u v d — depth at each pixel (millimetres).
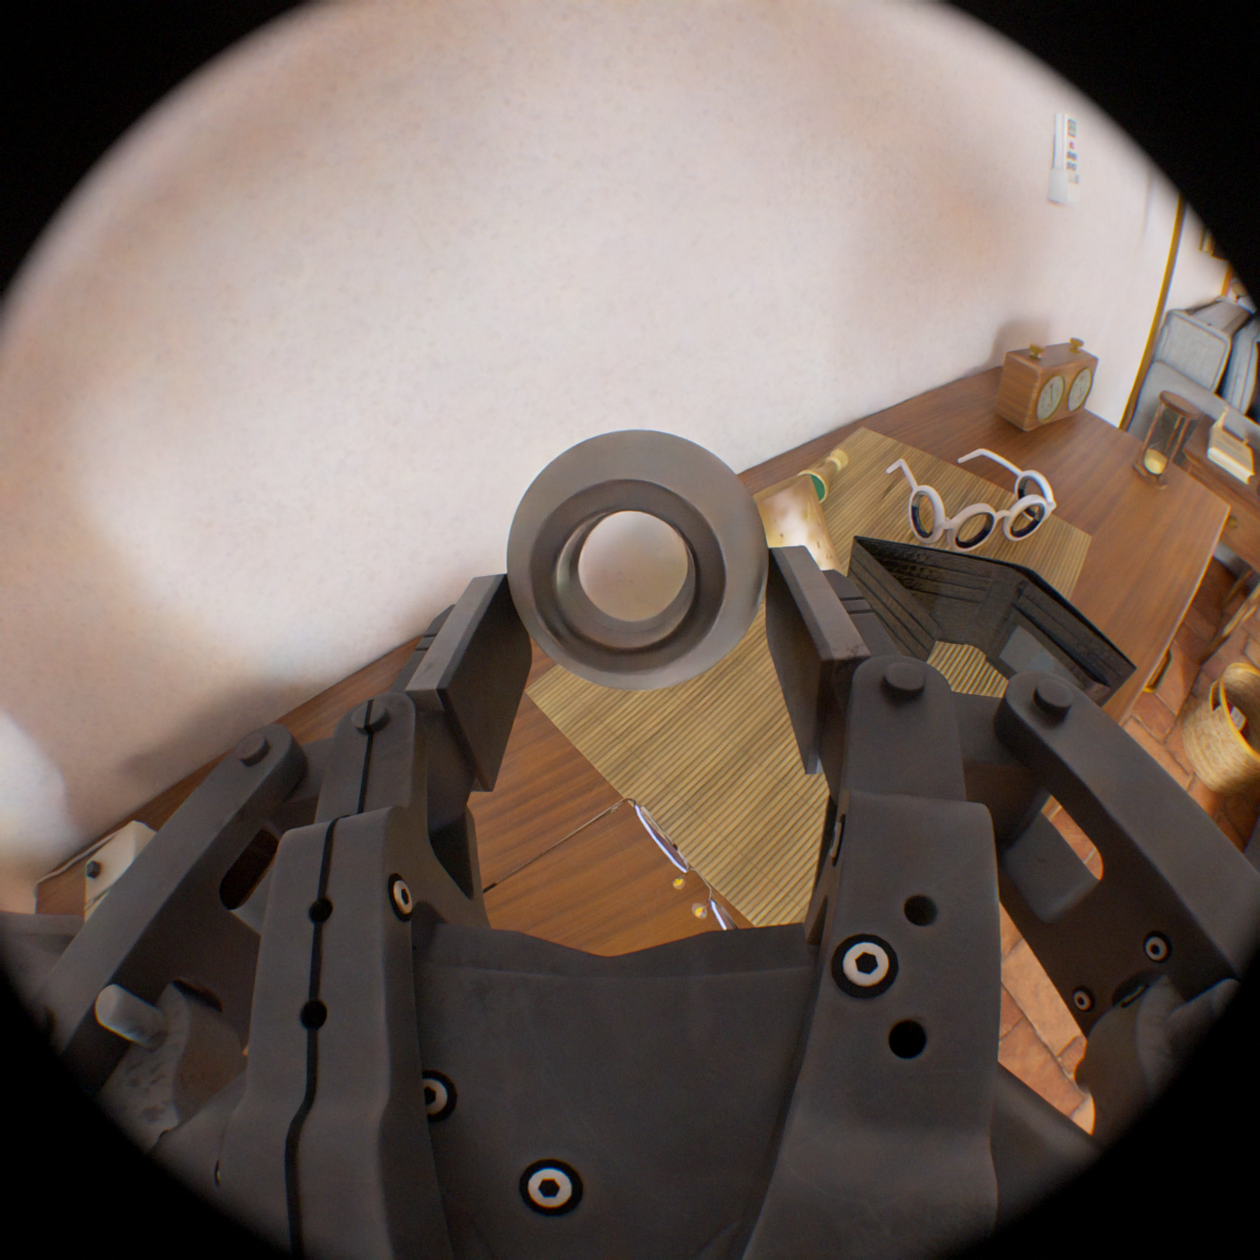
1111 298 634
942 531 357
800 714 73
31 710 251
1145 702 918
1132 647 280
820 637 63
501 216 251
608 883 277
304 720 404
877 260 389
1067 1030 560
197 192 148
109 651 281
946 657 317
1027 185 370
